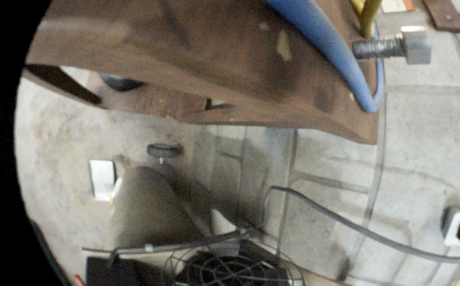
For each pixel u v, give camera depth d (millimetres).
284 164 404
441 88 172
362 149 278
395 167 228
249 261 162
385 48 89
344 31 96
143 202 255
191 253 165
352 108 105
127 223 173
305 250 321
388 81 251
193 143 867
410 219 187
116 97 395
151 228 186
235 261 150
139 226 175
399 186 217
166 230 202
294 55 52
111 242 124
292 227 359
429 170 181
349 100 99
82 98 200
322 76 68
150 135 677
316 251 302
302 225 341
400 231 193
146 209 233
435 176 170
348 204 279
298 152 379
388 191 230
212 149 685
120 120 546
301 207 352
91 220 355
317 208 193
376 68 222
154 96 518
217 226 606
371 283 192
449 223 111
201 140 789
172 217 253
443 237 112
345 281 233
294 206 365
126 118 571
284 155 408
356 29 129
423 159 192
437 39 161
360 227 142
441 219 140
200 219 736
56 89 76
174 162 783
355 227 146
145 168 485
